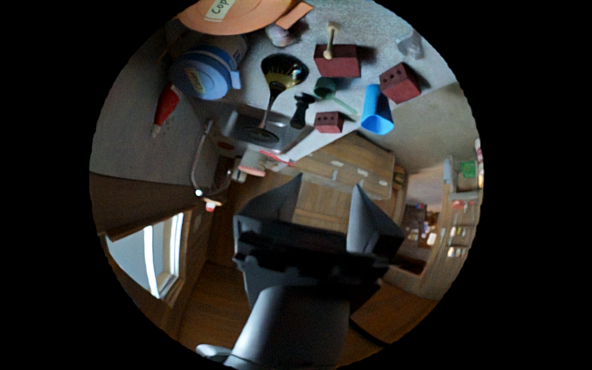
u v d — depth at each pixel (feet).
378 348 1.346
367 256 0.213
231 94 1.605
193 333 1.881
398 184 9.570
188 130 2.207
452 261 3.432
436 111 3.396
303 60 0.947
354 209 0.447
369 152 7.367
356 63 0.669
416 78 0.629
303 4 0.258
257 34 0.742
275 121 3.366
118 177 0.778
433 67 0.419
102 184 0.500
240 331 2.931
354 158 7.105
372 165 7.359
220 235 7.446
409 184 12.662
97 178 0.403
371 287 0.212
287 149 3.141
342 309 0.201
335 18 0.494
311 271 0.242
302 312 0.185
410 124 5.045
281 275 0.237
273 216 0.295
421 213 19.723
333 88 1.048
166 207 2.044
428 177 9.215
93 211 0.258
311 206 8.652
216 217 7.473
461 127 2.795
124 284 0.270
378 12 0.277
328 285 0.226
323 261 0.231
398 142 6.831
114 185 0.712
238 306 4.349
